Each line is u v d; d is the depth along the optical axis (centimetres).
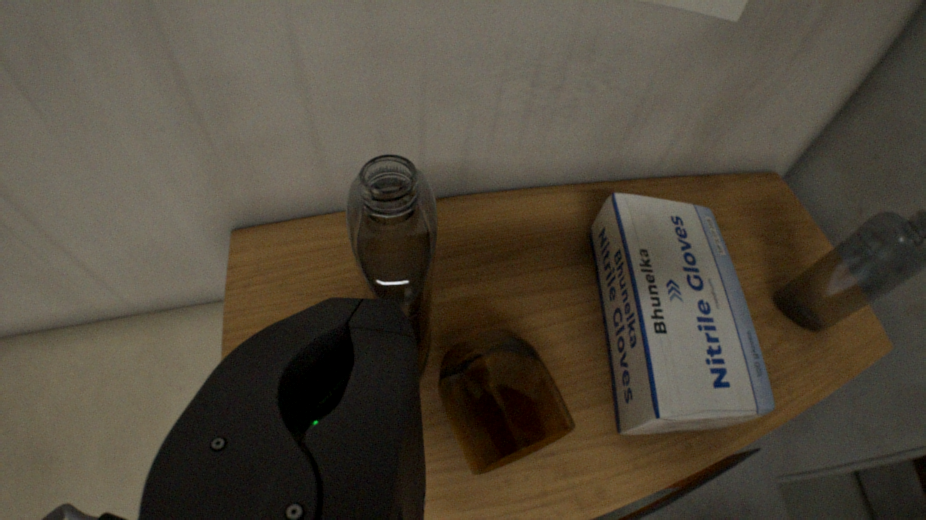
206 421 8.5
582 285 36.5
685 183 46.7
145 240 34.5
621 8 26.0
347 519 6.7
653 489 26.7
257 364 10.5
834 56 32.5
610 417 29.8
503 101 32.5
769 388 25.0
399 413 9.2
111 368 40.4
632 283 29.4
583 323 34.4
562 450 28.2
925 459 76.6
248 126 27.9
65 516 7.6
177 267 39.6
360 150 33.5
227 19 20.4
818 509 97.9
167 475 6.9
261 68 24.2
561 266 37.5
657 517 30.5
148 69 21.0
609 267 33.9
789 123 42.5
